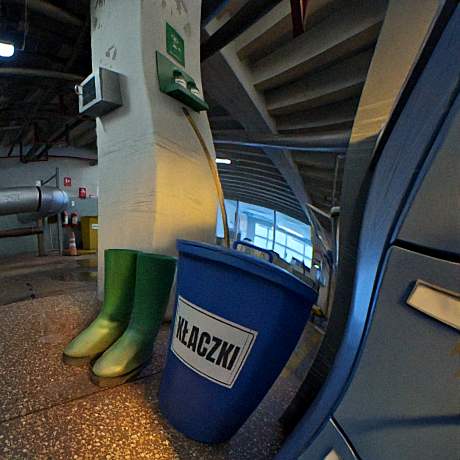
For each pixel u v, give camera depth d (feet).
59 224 10.941
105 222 3.185
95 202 14.560
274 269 0.615
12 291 5.242
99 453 1.588
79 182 12.859
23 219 12.335
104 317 2.346
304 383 1.322
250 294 0.790
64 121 4.178
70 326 3.326
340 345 0.743
